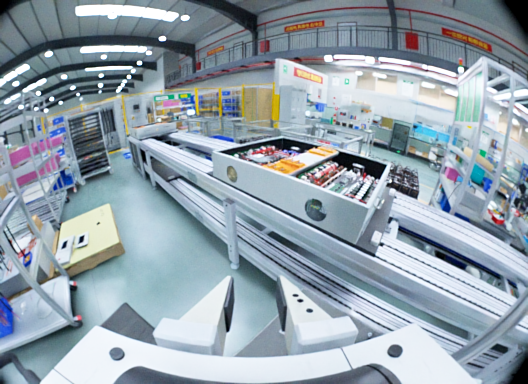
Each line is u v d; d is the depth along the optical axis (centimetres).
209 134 396.7
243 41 1022.0
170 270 140.3
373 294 116.4
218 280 135.5
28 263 73.2
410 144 537.5
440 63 297.3
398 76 470.3
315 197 75.3
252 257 126.7
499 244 50.2
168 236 178.4
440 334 51.5
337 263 75.6
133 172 343.2
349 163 133.3
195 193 200.4
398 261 61.3
